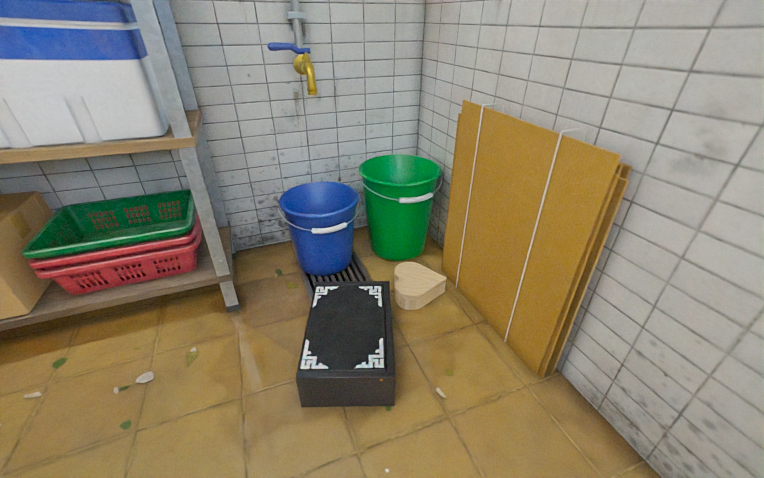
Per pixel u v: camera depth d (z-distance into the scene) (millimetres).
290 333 932
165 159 1030
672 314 573
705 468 581
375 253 1239
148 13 626
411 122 1255
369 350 762
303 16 946
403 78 1166
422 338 919
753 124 446
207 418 736
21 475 658
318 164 1208
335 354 753
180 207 1053
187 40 913
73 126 678
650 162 559
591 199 598
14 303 796
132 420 734
